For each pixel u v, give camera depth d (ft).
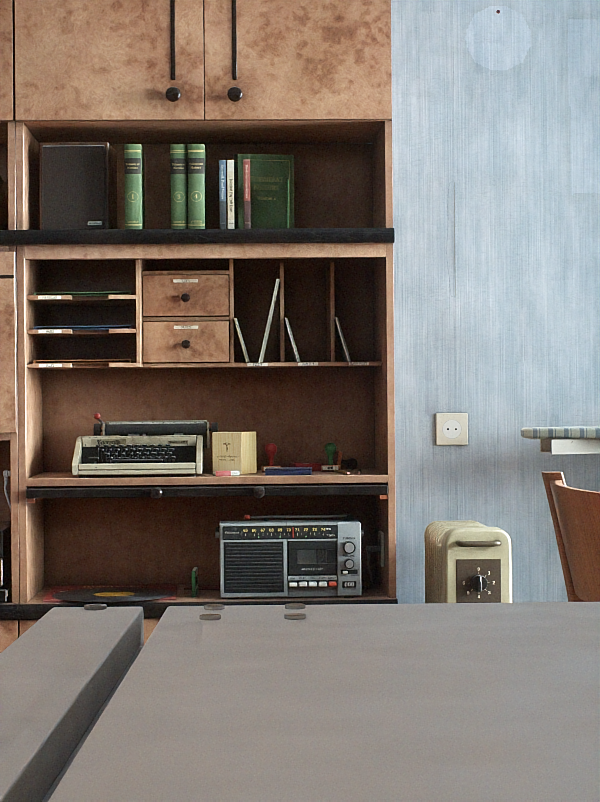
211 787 1.364
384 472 14.219
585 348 15.310
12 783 1.387
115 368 14.703
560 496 6.807
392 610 2.462
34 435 14.396
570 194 15.305
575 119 15.306
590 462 15.313
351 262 15.144
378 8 13.838
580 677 1.870
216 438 14.357
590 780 1.375
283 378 15.120
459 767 1.428
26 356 13.885
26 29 13.724
